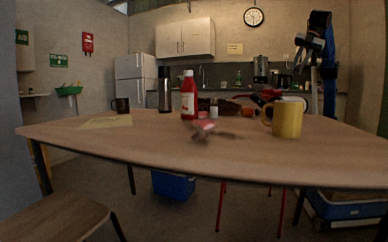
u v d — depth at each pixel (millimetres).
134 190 1310
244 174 267
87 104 2231
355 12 1631
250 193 1349
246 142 378
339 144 338
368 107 1554
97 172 1684
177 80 2772
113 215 509
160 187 1314
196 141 381
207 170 287
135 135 446
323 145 337
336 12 1821
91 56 2202
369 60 1493
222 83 2177
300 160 267
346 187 260
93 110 2345
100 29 2276
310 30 614
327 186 272
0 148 549
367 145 319
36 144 600
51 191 661
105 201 1207
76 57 1967
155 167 384
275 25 2140
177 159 301
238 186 1466
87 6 1971
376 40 1331
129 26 2856
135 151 330
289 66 2197
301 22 2016
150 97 2349
